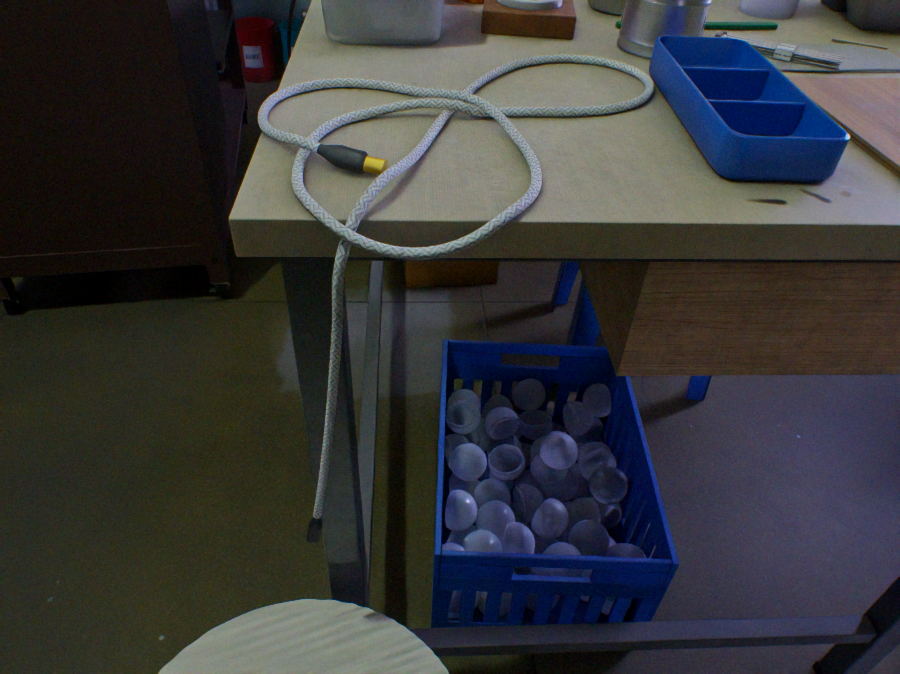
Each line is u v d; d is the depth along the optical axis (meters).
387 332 1.452
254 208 0.363
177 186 1.305
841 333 0.502
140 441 1.198
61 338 1.396
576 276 1.640
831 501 1.159
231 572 1.015
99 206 1.304
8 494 1.103
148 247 1.380
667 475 1.187
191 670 0.586
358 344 1.419
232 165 1.729
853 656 0.856
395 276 1.610
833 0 0.714
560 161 0.421
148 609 0.966
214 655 0.598
